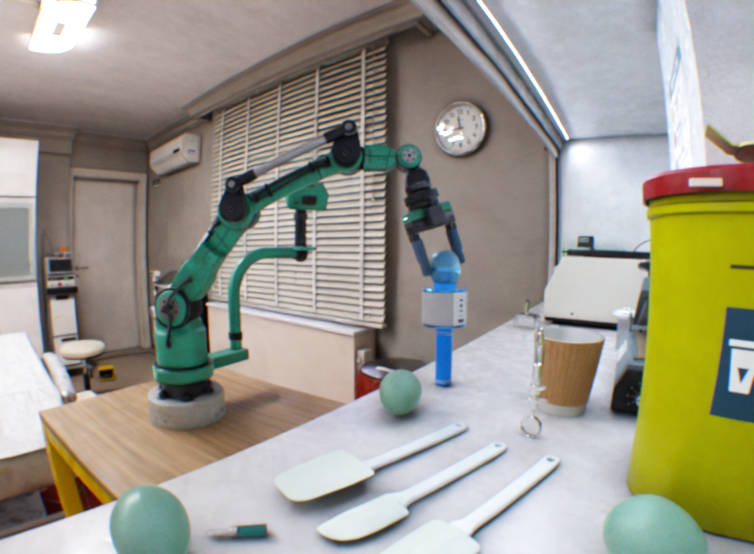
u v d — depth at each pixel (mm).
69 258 3008
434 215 580
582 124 1257
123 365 3581
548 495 312
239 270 776
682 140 472
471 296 1850
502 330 1051
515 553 243
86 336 3762
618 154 1350
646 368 295
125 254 4115
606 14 588
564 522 271
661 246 270
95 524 244
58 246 3310
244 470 360
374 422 488
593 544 239
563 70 861
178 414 578
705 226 226
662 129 1172
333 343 2153
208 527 268
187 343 602
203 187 3311
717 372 221
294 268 2483
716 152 331
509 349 846
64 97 2490
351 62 2194
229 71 2498
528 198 1644
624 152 1334
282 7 1757
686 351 244
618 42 679
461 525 272
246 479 345
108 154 3729
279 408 701
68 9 1316
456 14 605
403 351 2111
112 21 1642
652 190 269
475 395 577
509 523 279
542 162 1589
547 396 493
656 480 261
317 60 2158
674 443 249
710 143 334
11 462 736
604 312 1017
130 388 739
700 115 339
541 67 862
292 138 2459
